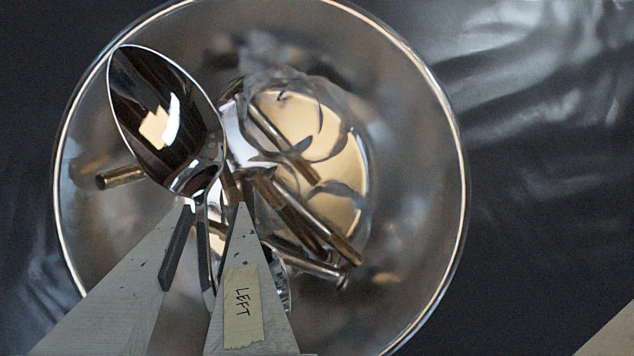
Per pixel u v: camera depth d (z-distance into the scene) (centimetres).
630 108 35.4
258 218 35.3
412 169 29.8
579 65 34.9
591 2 34.5
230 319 10.6
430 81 24.7
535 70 34.9
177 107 16.7
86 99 24.6
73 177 25.6
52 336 10.4
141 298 11.2
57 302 35.5
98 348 10.1
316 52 29.1
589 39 34.8
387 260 31.0
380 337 27.0
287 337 10.2
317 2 24.3
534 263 36.4
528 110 35.2
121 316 10.8
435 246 27.1
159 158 17.0
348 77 30.2
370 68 27.8
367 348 26.9
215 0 24.3
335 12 24.6
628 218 36.3
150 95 16.6
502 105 35.1
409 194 30.5
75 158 25.5
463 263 36.2
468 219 25.6
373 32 24.7
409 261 28.9
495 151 35.4
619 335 37.3
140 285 11.6
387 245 31.7
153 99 16.6
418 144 28.4
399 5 34.1
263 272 11.9
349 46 27.0
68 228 25.3
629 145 35.7
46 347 10.1
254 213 32.0
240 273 11.8
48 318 35.6
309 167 32.3
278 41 28.7
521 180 35.7
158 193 33.0
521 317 36.8
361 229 35.3
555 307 36.8
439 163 26.9
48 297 35.5
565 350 37.2
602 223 36.2
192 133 17.0
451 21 34.3
